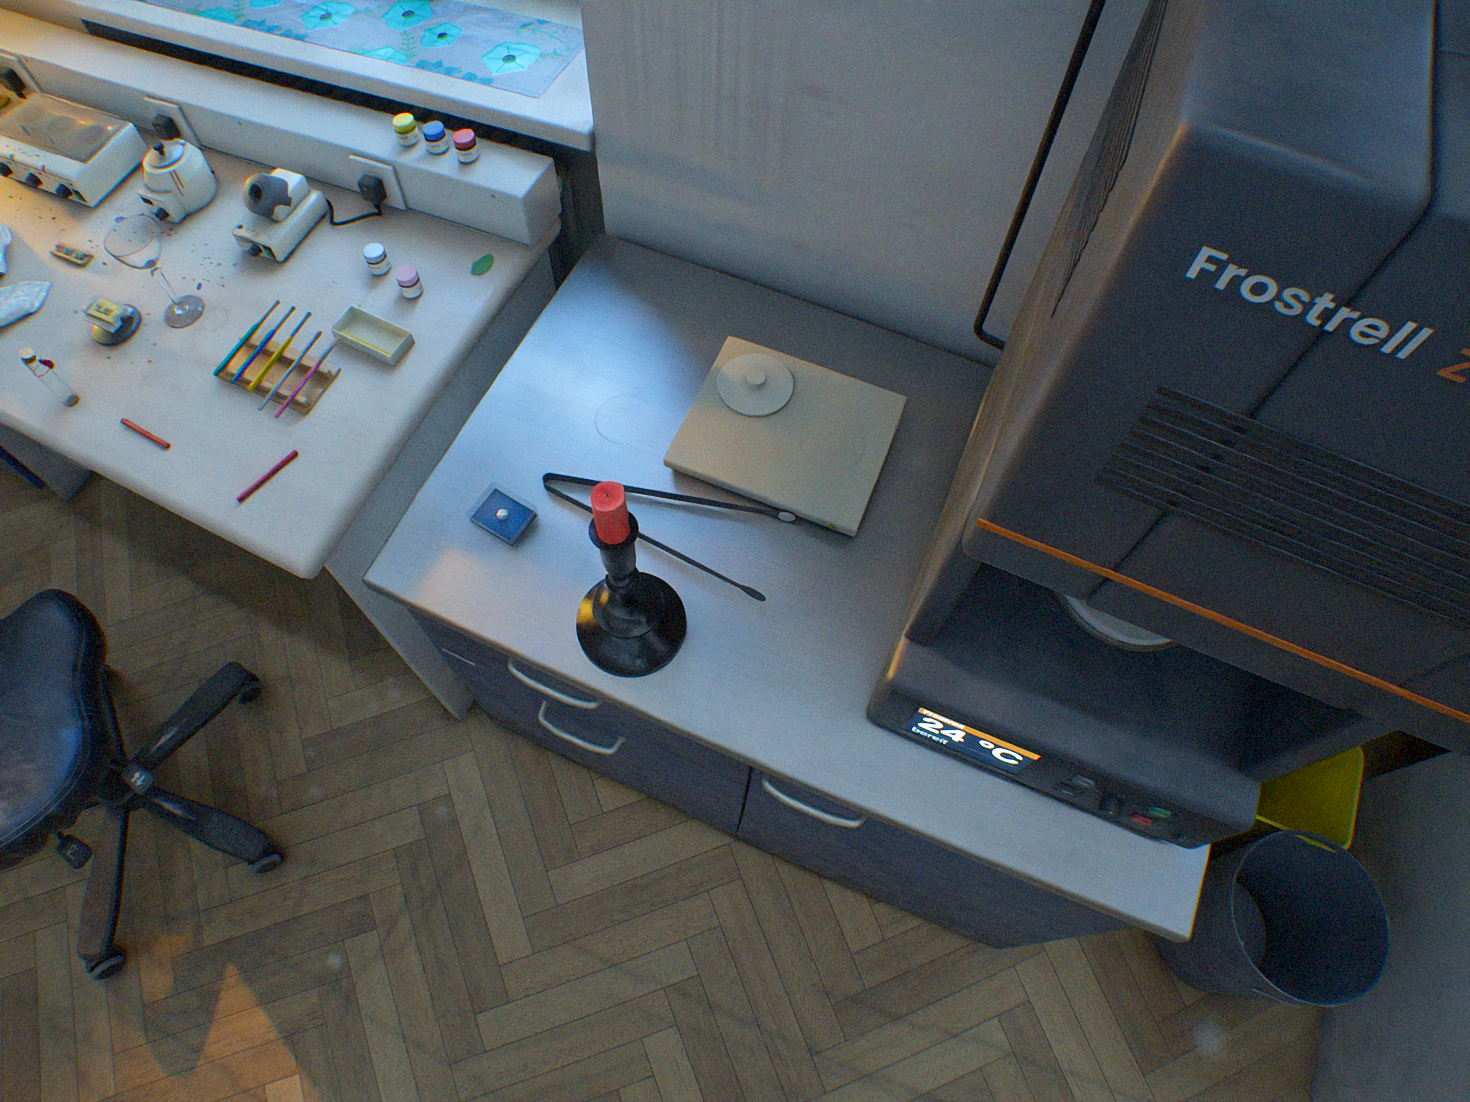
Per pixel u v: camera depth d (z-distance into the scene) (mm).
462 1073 1525
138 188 1415
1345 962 1385
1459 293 314
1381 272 323
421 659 1546
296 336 1256
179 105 1373
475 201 1282
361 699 1852
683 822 1743
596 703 1104
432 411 1276
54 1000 1559
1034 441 501
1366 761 1781
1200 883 932
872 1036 1560
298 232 1320
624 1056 1544
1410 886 1471
